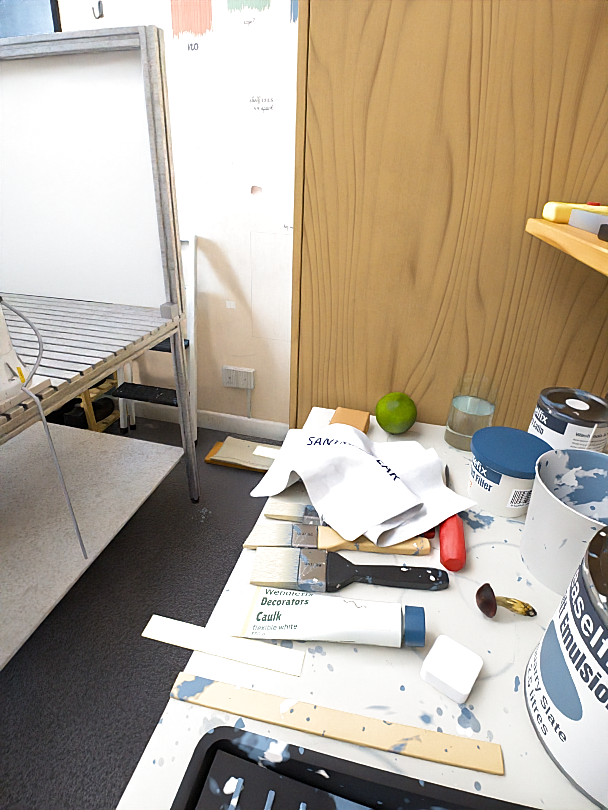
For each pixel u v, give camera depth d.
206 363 1.949
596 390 0.719
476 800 0.266
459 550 0.493
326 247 0.719
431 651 0.394
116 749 0.916
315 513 0.560
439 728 0.352
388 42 0.570
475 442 0.589
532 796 0.310
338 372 0.820
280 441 2.027
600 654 0.281
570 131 0.567
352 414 0.766
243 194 1.573
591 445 0.605
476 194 0.631
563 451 0.517
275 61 1.353
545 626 0.439
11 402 0.762
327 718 0.354
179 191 1.622
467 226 0.654
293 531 0.529
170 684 1.049
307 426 0.775
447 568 0.497
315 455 0.653
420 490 0.604
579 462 0.522
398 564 0.508
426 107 0.595
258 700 0.364
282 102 1.404
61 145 1.163
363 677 0.390
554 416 0.614
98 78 1.060
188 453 1.530
